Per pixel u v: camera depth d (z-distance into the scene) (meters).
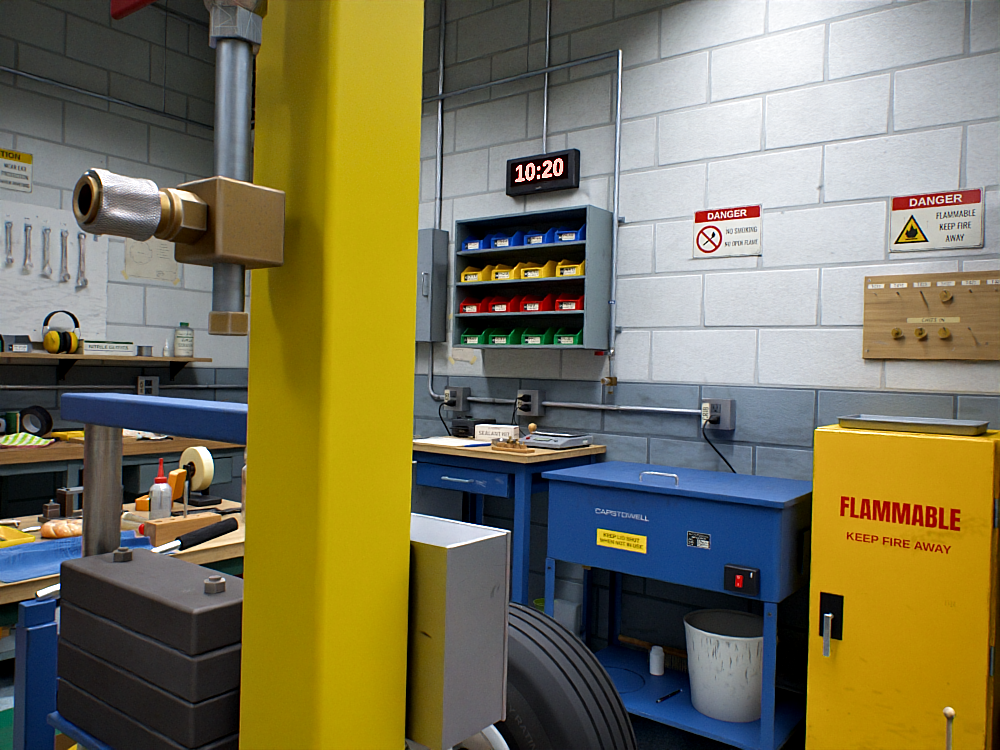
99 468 0.842
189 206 0.320
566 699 1.021
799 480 2.546
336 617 0.360
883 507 2.031
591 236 2.903
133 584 0.705
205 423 0.689
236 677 0.666
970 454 1.915
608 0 3.065
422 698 0.398
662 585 2.898
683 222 2.865
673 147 2.891
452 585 0.393
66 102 3.570
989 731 1.913
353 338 0.364
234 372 4.299
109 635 0.717
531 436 2.942
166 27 3.889
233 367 4.294
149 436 3.340
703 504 2.253
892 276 2.428
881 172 2.464
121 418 0.778
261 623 0.378
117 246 3.770
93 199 0.290
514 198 3.329
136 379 3.826
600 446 3.000
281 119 0.373
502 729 1.063
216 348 4.206
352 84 0.360
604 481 2.435
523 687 1.039
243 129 0.340
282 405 0.370
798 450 2.608
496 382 3.375
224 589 0.690
